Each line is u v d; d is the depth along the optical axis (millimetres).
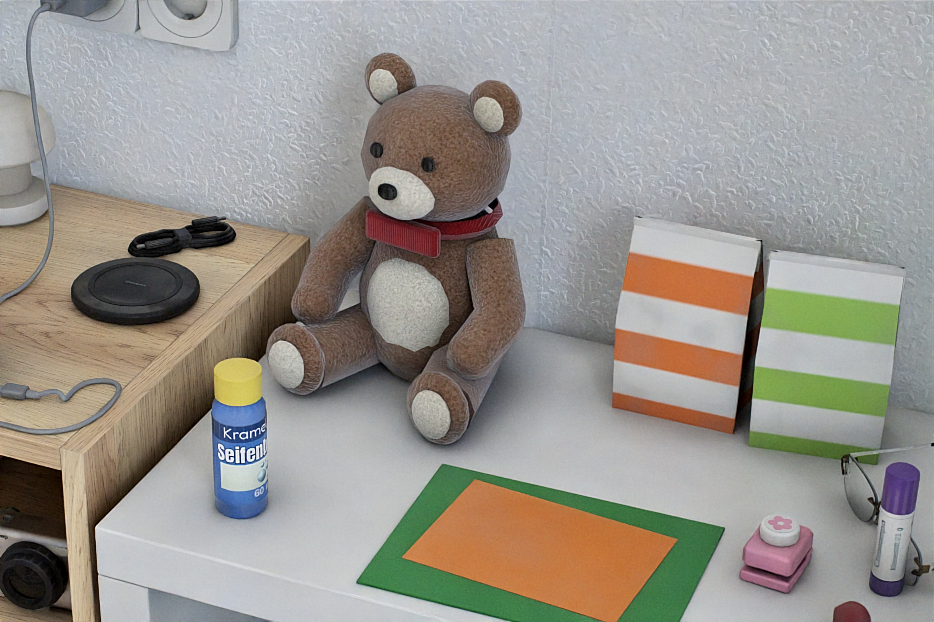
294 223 1734
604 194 1618
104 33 1721
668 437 1539
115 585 1437
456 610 1352
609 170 1608
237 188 1739
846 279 1477
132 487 1506
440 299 1538
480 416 1556
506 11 1582
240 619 1587
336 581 1376
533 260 1666
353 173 1692
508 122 1490
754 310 1536
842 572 1400
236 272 1658
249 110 1702
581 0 1556
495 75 1608
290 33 1658
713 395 1536
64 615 1572
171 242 1674
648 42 1551
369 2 1620
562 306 1675
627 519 1443
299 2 1643
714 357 1521
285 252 1689
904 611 1364
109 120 1757
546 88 1597
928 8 1463
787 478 1496
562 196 1632
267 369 1606
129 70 1728
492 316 1511
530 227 1654
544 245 1657
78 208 1747
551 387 1595
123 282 1615
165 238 1674
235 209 1749
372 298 1563
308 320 1568
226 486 1422
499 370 1615
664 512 1455
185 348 1553
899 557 1363
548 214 1643
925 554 1420
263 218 1743
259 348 1663
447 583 1374
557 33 1574
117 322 1575
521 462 1504
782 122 1539
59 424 1458
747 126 1551
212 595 1408
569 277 1661
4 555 1555
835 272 1478
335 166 1696
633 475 1494
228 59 1689
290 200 1725
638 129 1584
